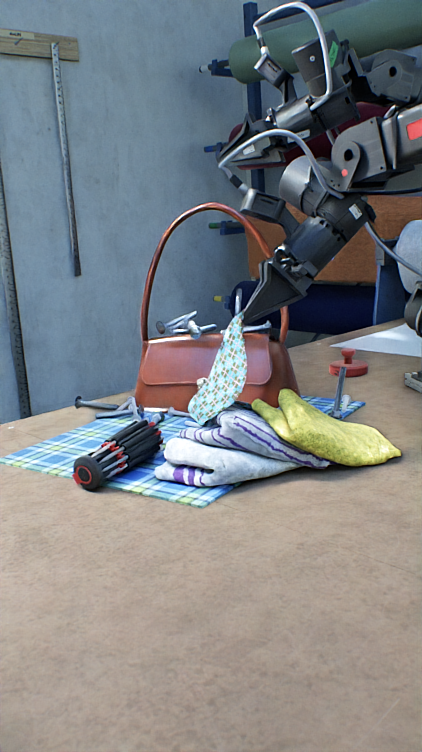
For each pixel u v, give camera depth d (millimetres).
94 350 3240
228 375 892
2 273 2855
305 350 1573
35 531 755
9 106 2822
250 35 3343
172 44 3315
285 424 870
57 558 693
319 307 2991
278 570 645
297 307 3074
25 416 3005
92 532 744
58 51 2895
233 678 502
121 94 3164
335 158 842
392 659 512
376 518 736
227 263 3731
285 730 450
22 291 2962
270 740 442
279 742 440
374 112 2643
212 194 3600
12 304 2900
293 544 691
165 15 3268
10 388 2982
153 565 668
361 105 2713
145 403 1158
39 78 2892
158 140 3331
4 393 2966
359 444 890
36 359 3047
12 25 2788
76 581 647
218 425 902
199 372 1127
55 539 733
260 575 638
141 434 907
